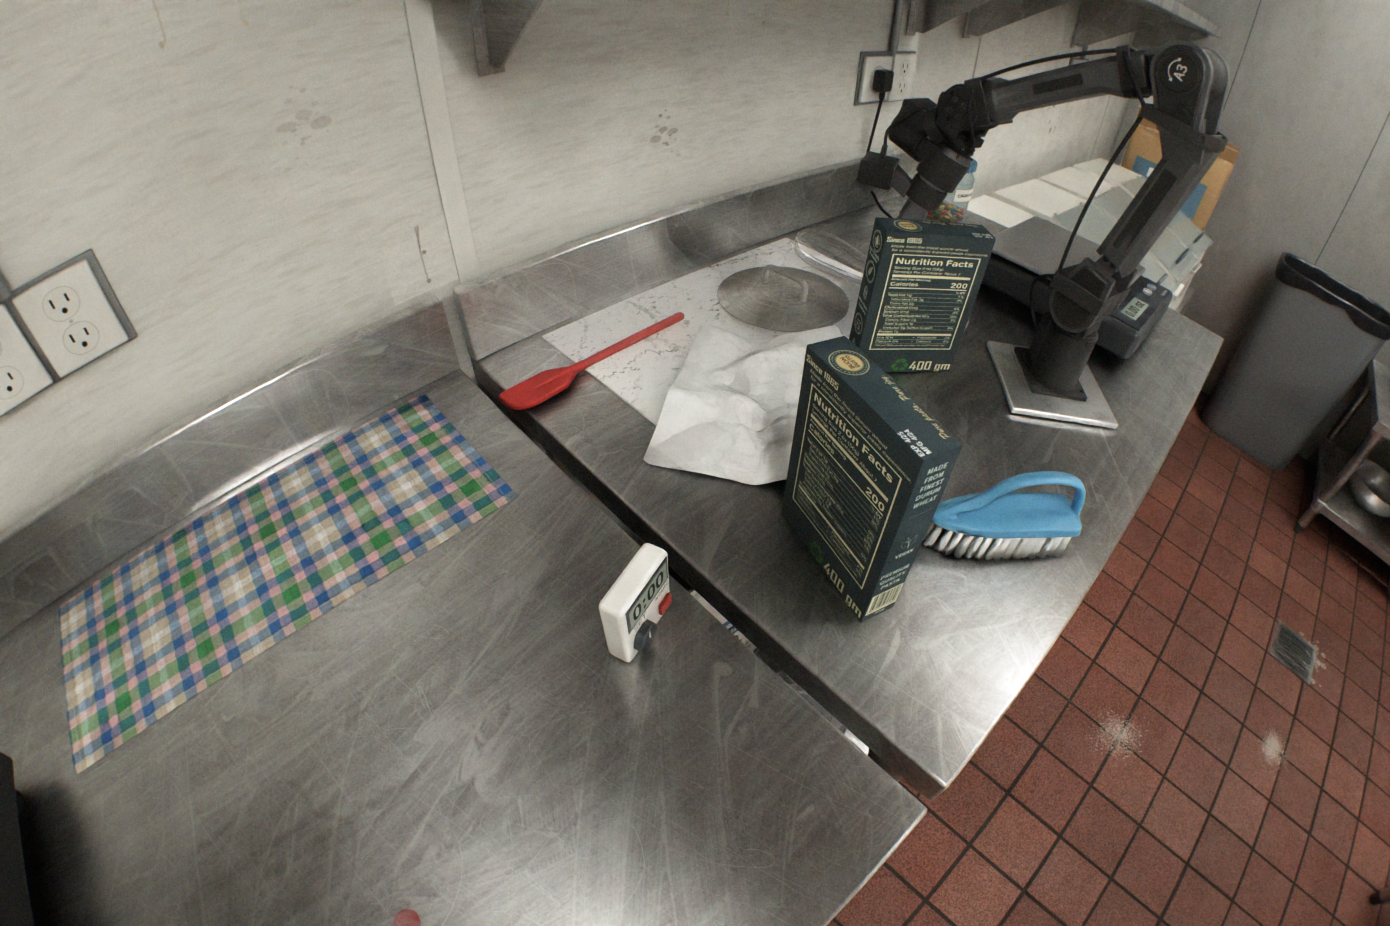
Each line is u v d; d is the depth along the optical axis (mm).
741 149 881
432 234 639
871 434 412
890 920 1063
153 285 446
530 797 404
